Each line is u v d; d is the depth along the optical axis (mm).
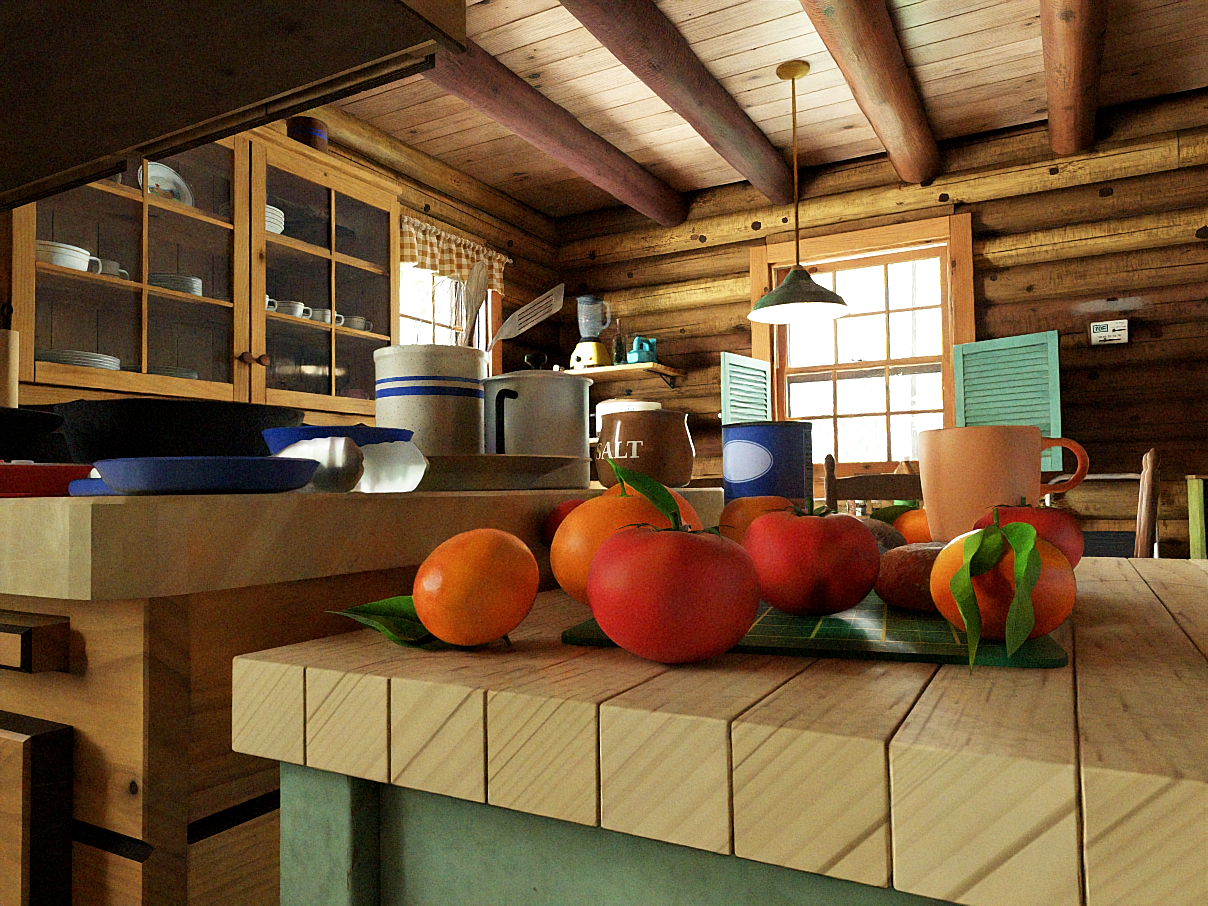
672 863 243
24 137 1264
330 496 405
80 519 324
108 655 353
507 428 871
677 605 257
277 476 395
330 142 3199
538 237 4484
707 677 262
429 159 3667
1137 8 2637
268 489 400
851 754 198
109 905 348
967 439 573
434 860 285
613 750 229
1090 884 174
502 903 271
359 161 3299
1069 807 176
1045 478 3412
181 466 373
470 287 1068
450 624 291
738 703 230
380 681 271
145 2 924
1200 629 333
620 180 3654
